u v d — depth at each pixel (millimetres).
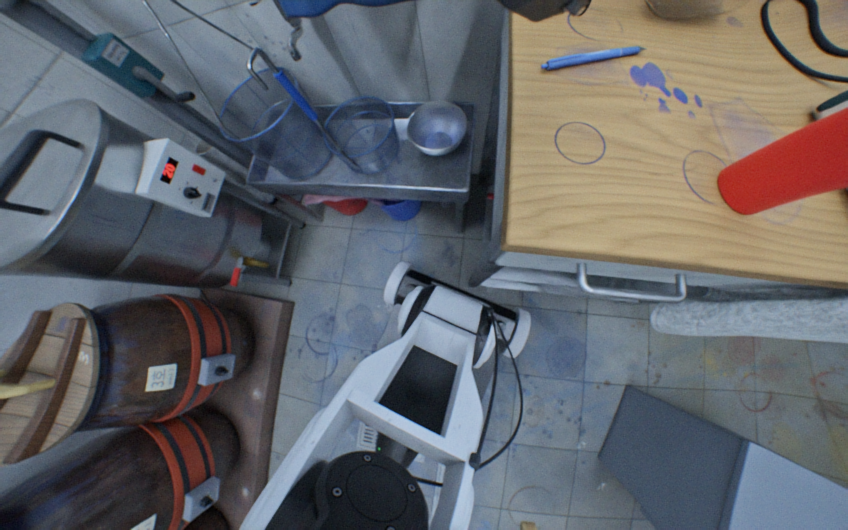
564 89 221
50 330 467
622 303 926
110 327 504
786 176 129
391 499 167
